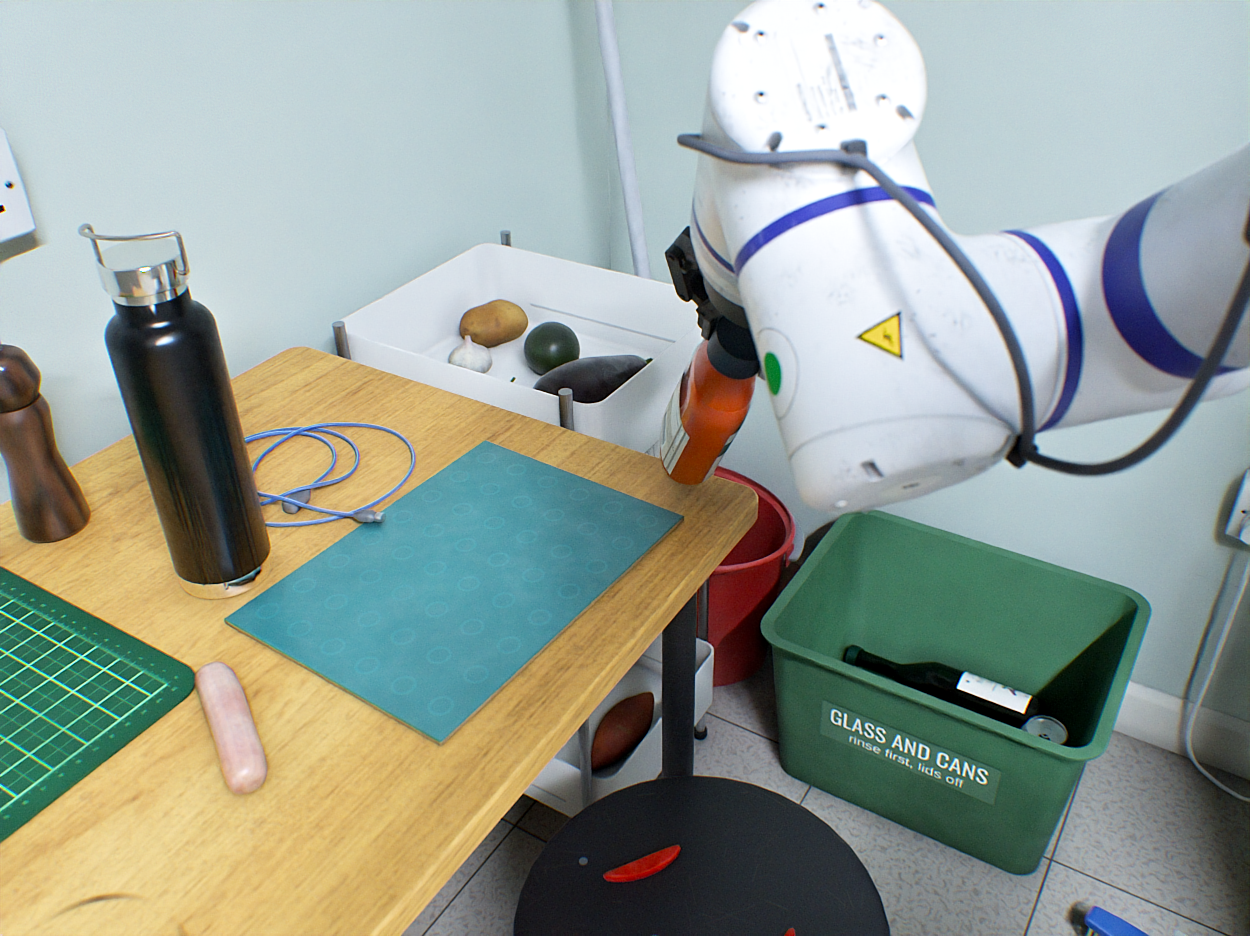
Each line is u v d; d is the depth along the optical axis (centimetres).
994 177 141.3
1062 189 137.6
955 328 48.1
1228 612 152.6
